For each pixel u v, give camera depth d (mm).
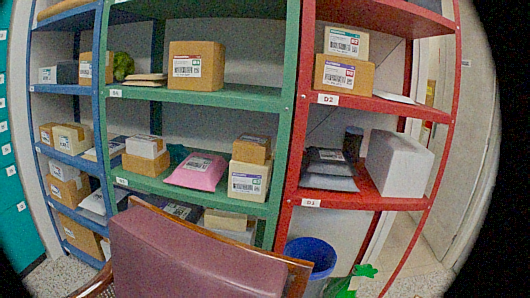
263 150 776
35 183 1074
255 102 702
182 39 1176
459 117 1351
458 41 491
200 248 503
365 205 694
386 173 715
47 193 1180
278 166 726
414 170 668
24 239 912
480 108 1042
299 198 737
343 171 757
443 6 1578
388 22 736
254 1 750
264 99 714
